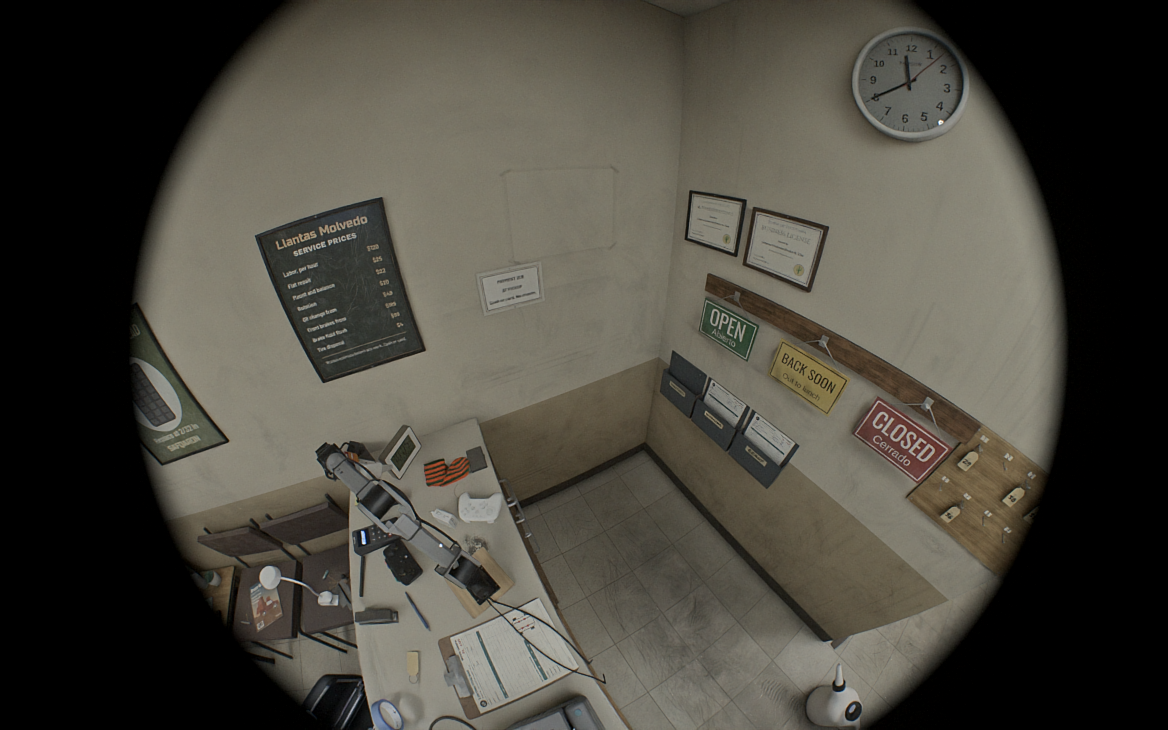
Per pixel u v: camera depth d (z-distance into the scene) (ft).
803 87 1.907
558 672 1.561
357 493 1.589
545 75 2.336
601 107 2.798
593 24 2.191
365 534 2.271
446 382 3.543
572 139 2.861
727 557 4.772
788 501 3.559
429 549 1.701
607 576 4.624
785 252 2.813
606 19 2.203
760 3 1.713
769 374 3.336
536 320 3.824
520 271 3.354
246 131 1.167
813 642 3.045
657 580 4.522
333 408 2.810
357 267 2.356
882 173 1.676
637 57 2.612
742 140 2.749
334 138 1.694
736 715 2.319
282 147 1.449
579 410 5.161
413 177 2.275
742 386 3.947
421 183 2.344
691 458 5.513
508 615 1.943
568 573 4.666
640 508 5.852
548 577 4.583
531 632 1.837
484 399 3.988
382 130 1.899
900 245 1.759
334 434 2.938
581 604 4.170
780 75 2.025
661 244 4.273
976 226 1.136
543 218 3.191
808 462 3.173
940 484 1.642
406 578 2.023
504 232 3.043
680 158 3.628
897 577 2.016
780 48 1.862
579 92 2.594
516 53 2.081
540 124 2.611
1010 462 1.038
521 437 4.745
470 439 3.685
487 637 1.756
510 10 1.786
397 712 1.031
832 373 2.581
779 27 1.735
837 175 2.040
